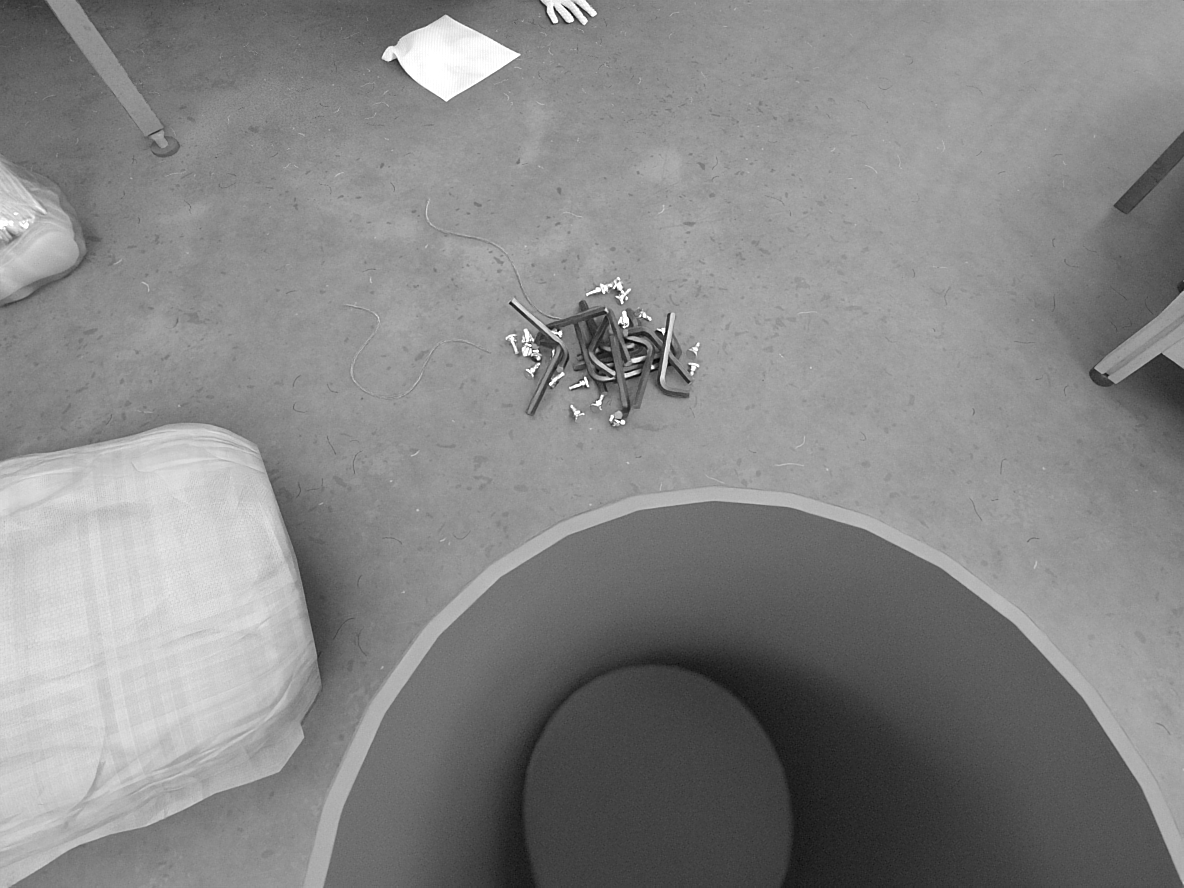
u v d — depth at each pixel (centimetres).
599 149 119.3
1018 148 120.0
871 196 114.3
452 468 90.2
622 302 101.9
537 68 129.7
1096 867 31.2
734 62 130.9
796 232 110.4
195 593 60.8
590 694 76.4
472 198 113.6
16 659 54.0
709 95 126.3
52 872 68.7
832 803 60.9
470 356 98.7
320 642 79.6
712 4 139.7
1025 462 91.1
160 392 95.4
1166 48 134.2
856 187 115.3
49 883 68.3
